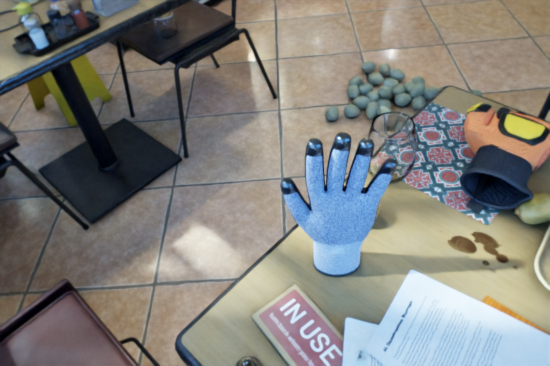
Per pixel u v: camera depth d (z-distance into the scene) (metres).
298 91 2.185
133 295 1.478
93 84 2.186
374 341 0.564
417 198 0.728
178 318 1.407
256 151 1.912
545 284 0.586
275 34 2.595
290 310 0.599
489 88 2.071
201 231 1.638
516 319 0.575
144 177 1.825
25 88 2.422
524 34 2.362
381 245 0.671
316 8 2.770
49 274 1.565
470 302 0.596
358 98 2.014
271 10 2.804
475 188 0.708
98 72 2.471
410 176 0.761
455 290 0.610
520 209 0.662
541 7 2.541
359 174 0.507
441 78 2.157
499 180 0.714
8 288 1.540
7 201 1.834
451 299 0.602
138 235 1.651
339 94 2.139
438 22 2.525
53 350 0.896
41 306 0.993
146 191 1.804
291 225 1.621
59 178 1.866
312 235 0.591
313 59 2.372
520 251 0.644
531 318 0.575
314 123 2.006
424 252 0.656
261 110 2.106
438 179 0.751
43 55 1.168
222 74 2.348
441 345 0.559
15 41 1.212
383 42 2.429
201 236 1.622
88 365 0.874
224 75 2.340
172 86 2.311
